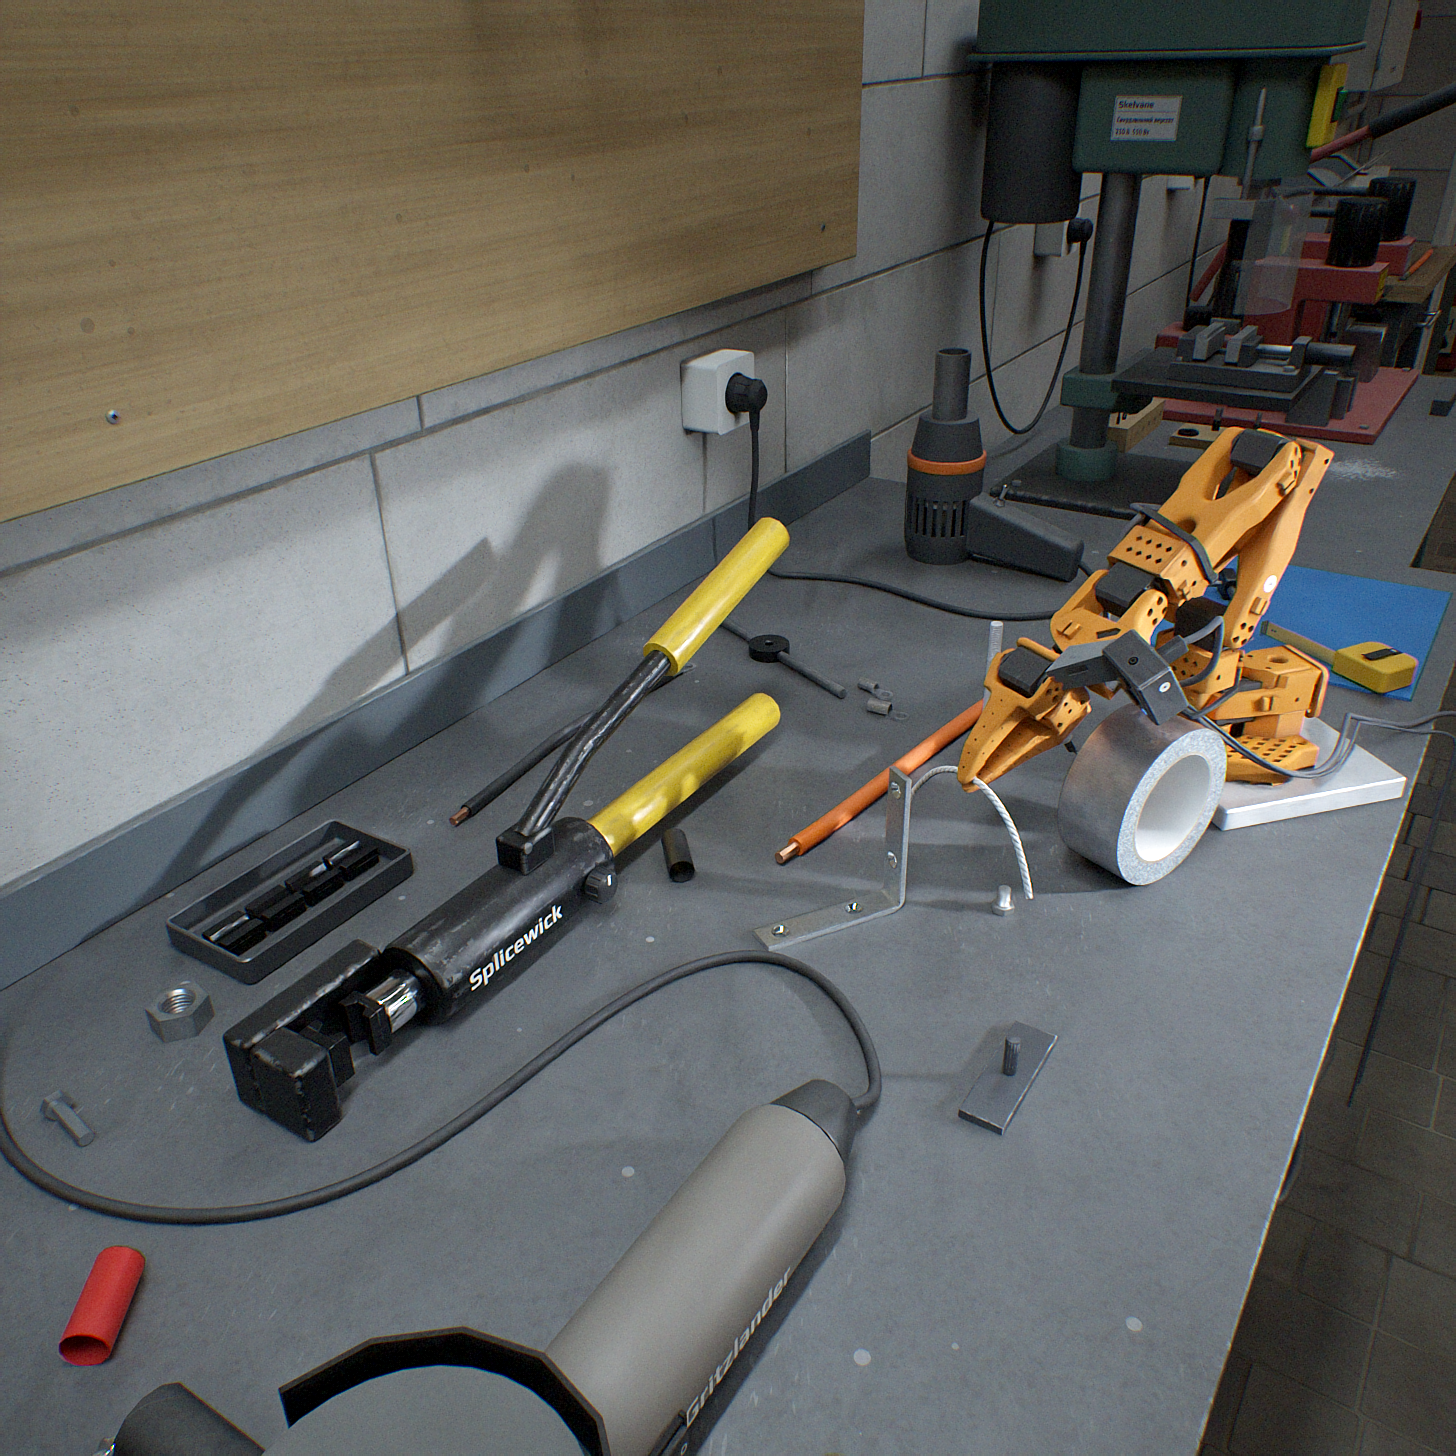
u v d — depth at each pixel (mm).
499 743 1029
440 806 948
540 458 1086
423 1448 432
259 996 766
